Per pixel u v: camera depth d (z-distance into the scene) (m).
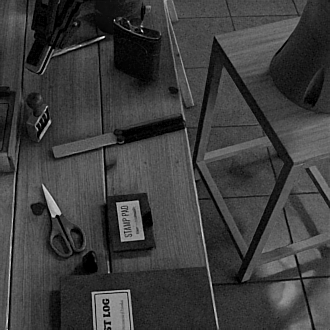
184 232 0.869
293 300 1.686
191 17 2.468
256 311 1.669
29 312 0.796
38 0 0.655
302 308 1.670
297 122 1.251
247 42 1.408
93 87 1.054
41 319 0.790
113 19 1.105
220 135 2.071
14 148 0.926
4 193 0.917
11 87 1.058
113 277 0.805
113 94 1.043
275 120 1.255
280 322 1.646
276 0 2.536
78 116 1.012
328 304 1.676
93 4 1.200
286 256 1.653
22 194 0.915
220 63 1.476
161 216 0.887
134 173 0.937
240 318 1.657
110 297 0.787
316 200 1.897
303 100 1.266
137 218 0.869
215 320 0.765
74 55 1.106
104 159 0.970
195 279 0.802
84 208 0.898
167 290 0.792
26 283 0.823
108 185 0.923
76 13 0.712
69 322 0.766
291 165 1.198
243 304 1.683
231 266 1.758
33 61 0.690
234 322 1.650
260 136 2.066
